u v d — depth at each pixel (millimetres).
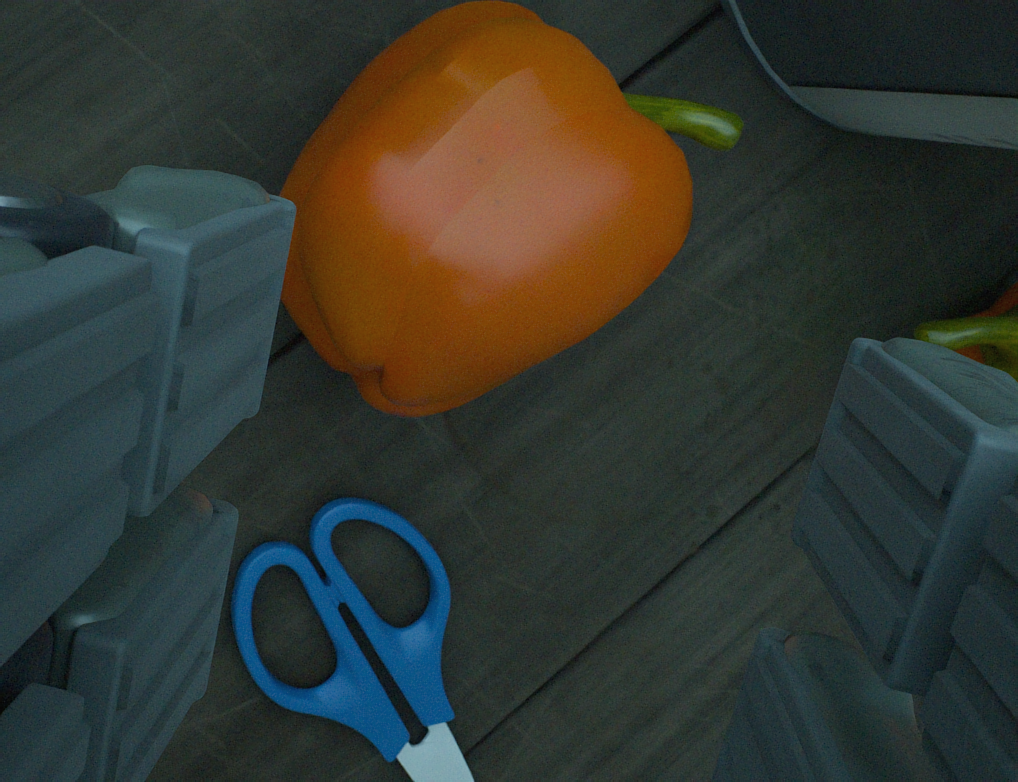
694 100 312
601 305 232
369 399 250
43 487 55
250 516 291
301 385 288
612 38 298
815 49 289
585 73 230
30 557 58
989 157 360
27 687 72
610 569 341
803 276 342
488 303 222
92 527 64
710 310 332
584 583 338
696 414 339
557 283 224
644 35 301
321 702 305
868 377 95
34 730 68
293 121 271
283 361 285
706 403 340
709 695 369
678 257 323
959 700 68
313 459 294
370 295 222
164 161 261
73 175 254
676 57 307
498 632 330
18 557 56
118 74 253
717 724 374
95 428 61
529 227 221
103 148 255
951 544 76
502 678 335
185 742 300
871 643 83
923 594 77
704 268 327
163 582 89
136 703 87
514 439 316
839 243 344
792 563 369
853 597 87
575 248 224
